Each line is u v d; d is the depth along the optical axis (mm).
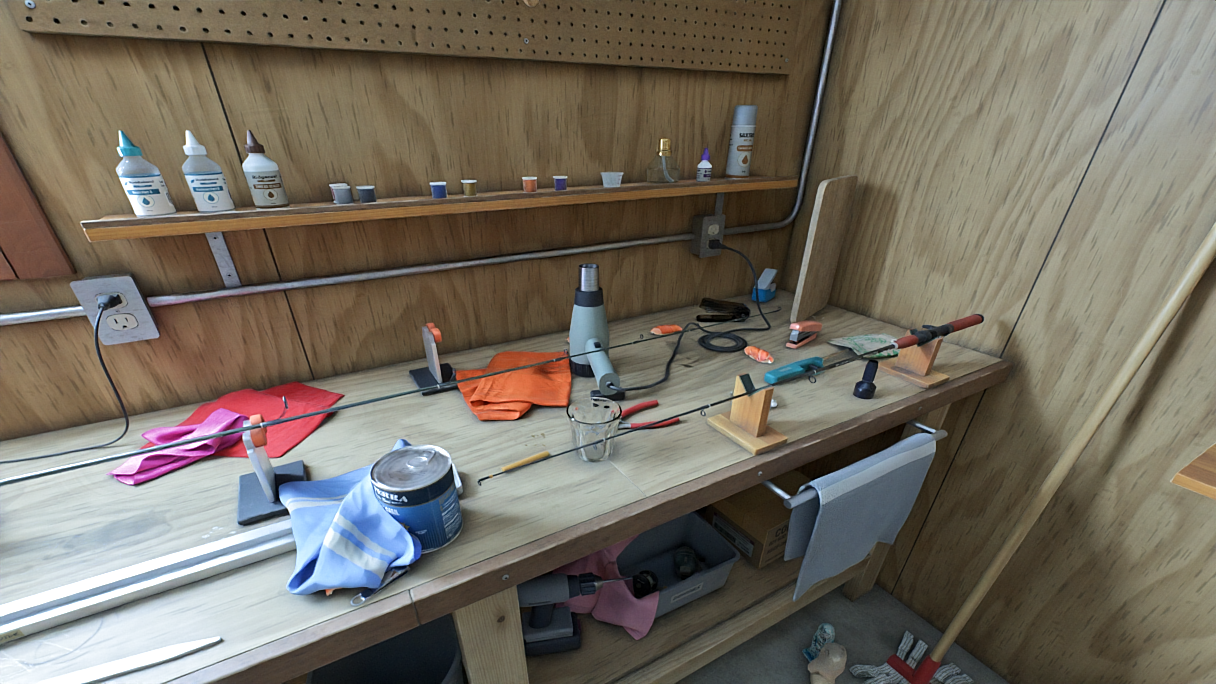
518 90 962
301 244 902
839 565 924
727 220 1355
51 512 669
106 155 734
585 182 1111
